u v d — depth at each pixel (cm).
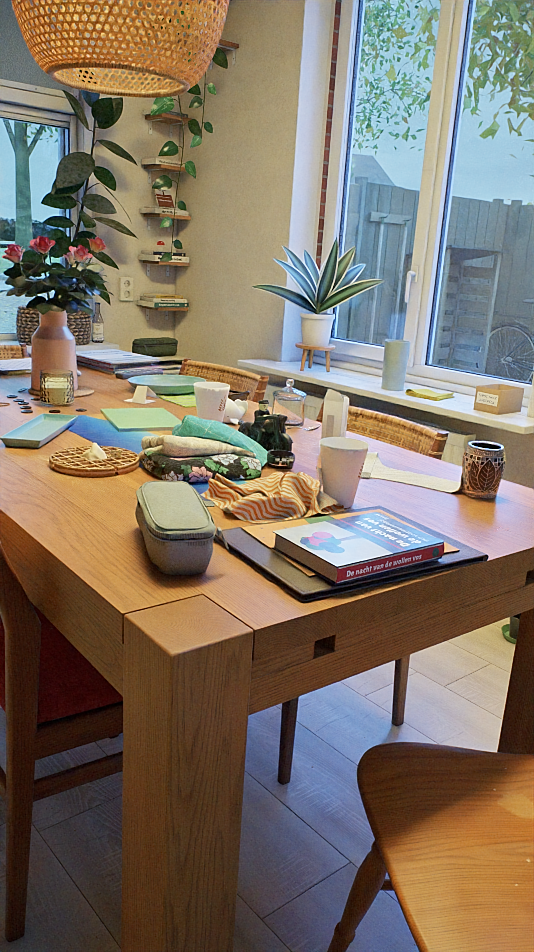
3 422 184.0
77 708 130.4
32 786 128.5
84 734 131.5
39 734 126.5
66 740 129.8
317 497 135.2
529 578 132.2
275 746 192.6
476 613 122.1
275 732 198.3
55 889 146.0
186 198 423.9
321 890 149.7
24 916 134.8
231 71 380.3
